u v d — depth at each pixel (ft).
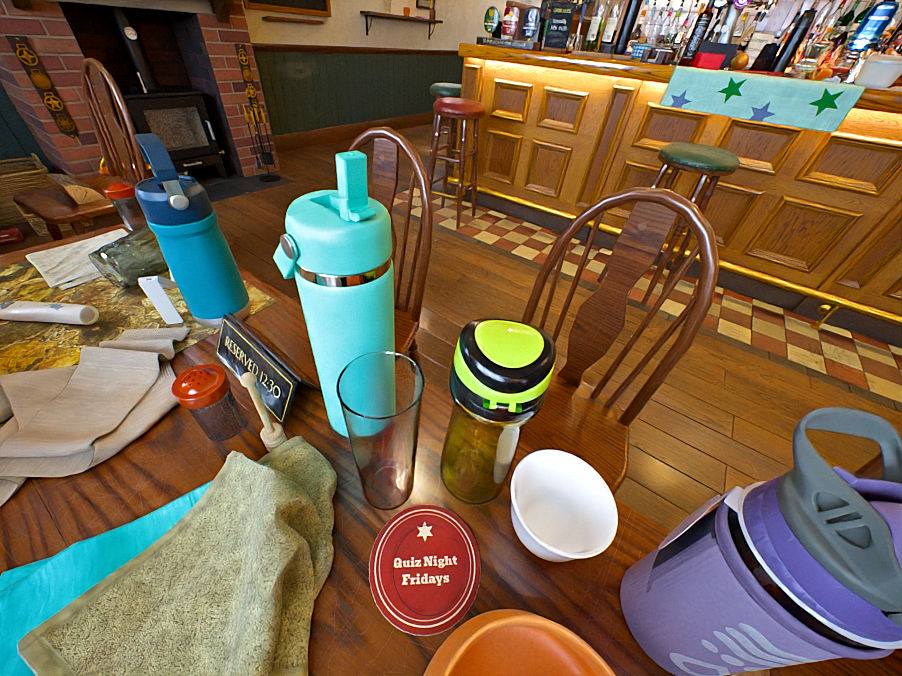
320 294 0.776
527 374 0.698
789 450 4.186
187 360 1.435
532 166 8.160
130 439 1.126
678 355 2.139
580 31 11.526
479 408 0.749
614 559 0.993
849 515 0.484
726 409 4.602
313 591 0.854
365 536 0.991
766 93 5.220
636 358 5.233
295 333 1.605
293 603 0.818
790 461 4.071
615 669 0.818
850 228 5.627
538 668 0.783
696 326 2.030
